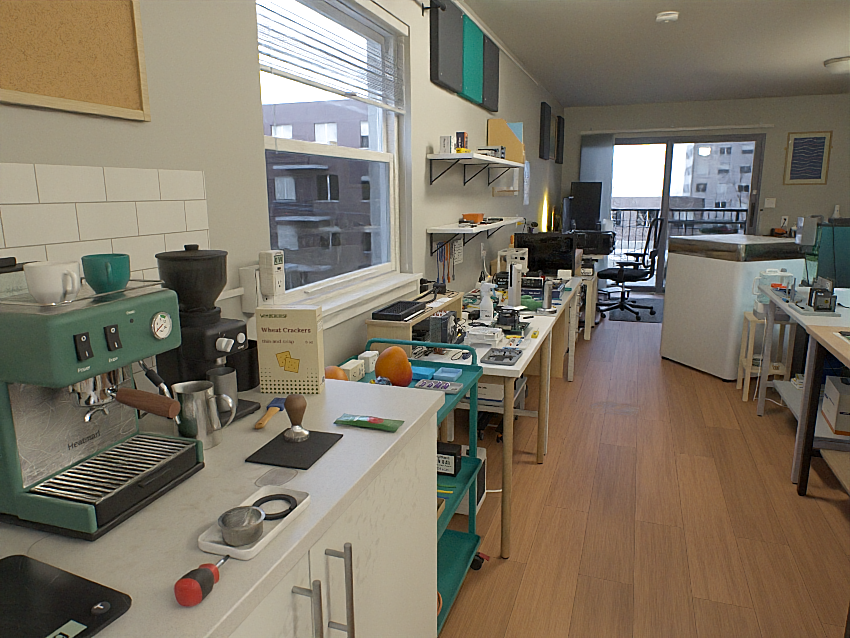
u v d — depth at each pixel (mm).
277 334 1356
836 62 5038
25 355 753
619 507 2630
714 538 2392
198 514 868
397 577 1229
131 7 1243
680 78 5902
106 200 1231
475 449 2116
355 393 1384
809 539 2381
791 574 2165
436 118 3134
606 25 3982
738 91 6711
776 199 7341
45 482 843
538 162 6267
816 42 4483
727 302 4234
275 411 1253
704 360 4481
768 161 7290
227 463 1031
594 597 2050
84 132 1173
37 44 1060
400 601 1256
